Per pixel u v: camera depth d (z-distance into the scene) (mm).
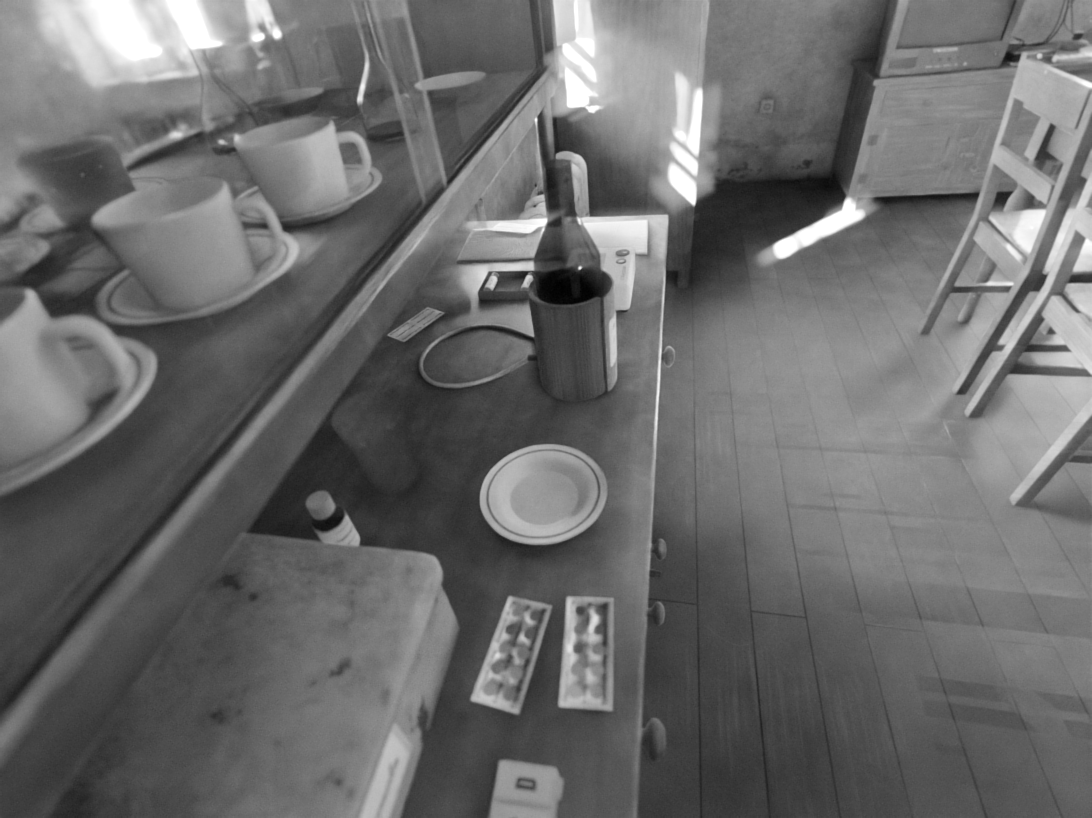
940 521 1448
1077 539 1366
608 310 611
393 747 353
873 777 1054
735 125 3136
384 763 341
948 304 2158
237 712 338
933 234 2583
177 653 373
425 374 748
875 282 2336
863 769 1065
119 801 309
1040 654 1181
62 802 312
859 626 1270
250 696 345
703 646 1278
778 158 3207
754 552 1445
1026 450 1587
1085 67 2276
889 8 2405
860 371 1926
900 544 1413
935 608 1280
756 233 2804
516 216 1707
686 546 1483
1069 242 1323
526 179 1802
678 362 2086
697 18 1821
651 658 1272
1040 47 2391
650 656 1275
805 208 2955
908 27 2313
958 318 2072
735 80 2991
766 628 1292
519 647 447
